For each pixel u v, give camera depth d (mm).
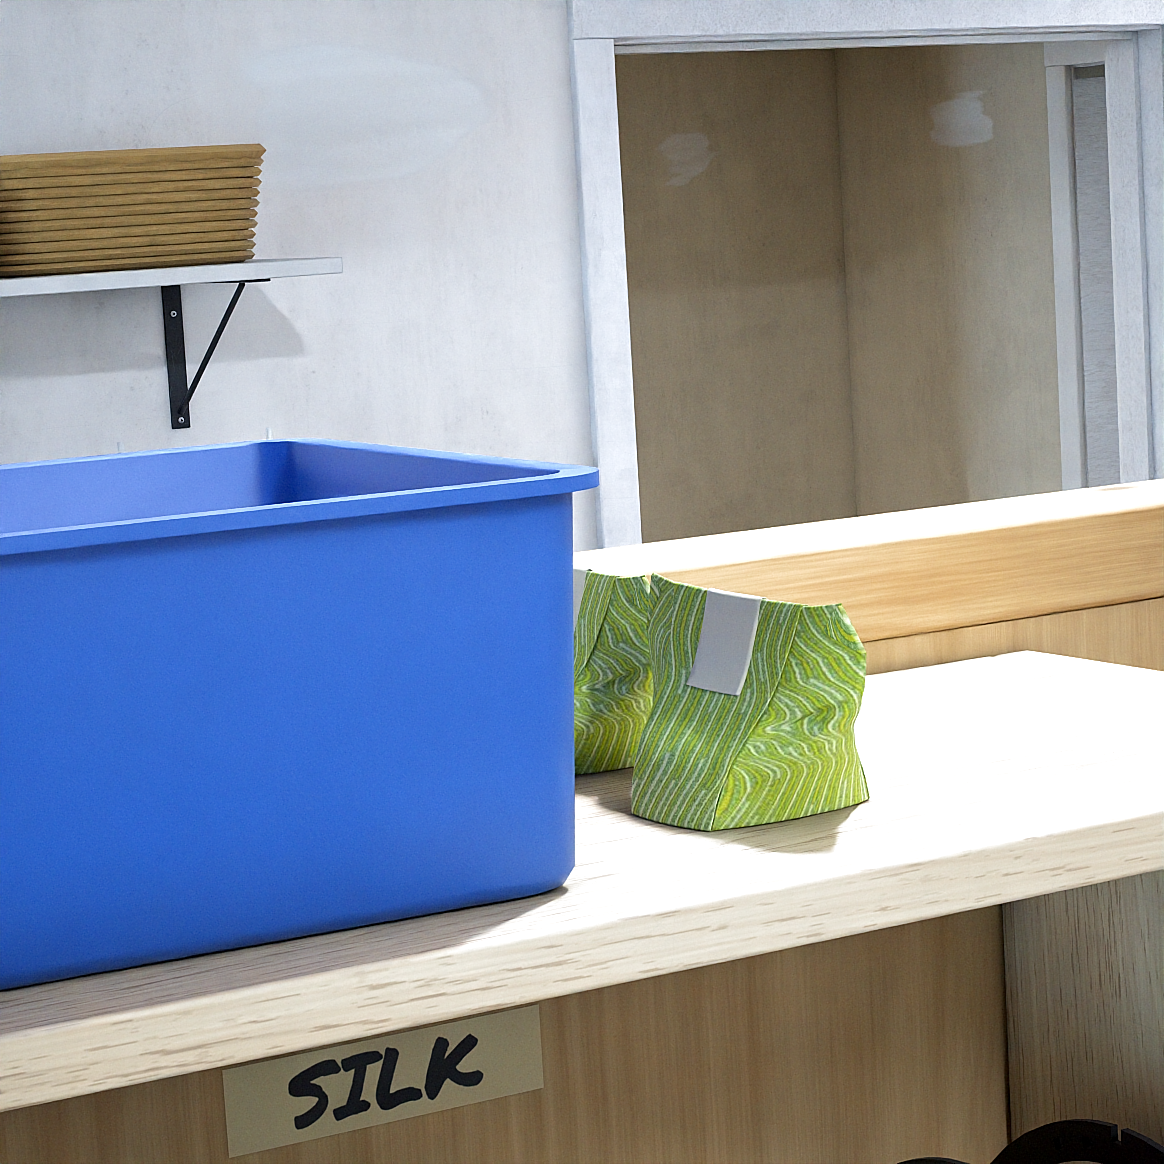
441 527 756
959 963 1148
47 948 719
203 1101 993
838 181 6601
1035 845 828
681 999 1085
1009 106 6074
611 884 797
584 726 941
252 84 3710
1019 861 825
